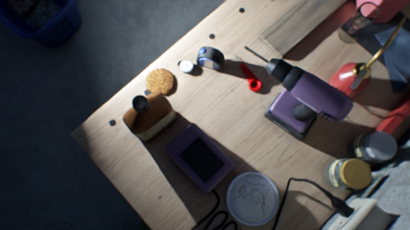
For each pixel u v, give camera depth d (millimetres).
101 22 1846
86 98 1724
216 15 869
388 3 766
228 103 803
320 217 732
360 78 683
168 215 731
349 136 782
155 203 738
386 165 724
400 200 547
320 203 740
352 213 531
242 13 870
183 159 712
